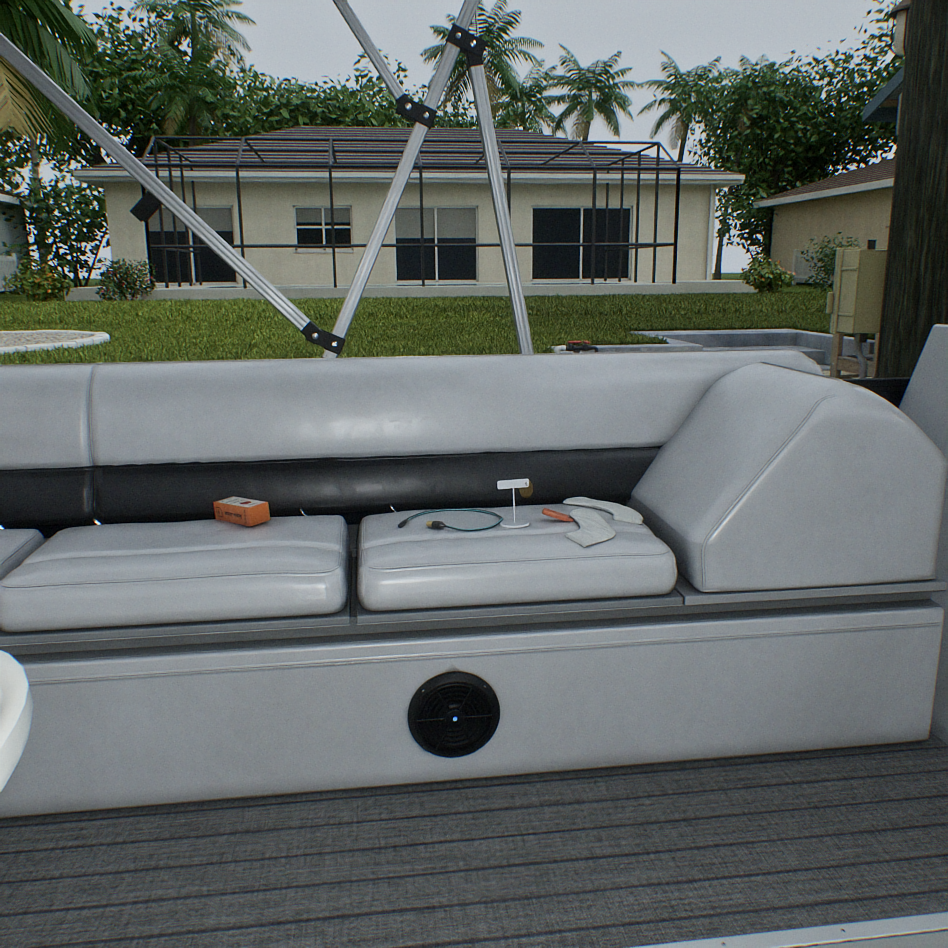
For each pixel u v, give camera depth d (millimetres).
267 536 1650
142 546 1618
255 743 1553
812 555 1623
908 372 2627
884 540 1636
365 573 1531
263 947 1243
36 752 1502
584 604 1582
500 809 1557
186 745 1536
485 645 1569
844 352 7550
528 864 1412
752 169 39261
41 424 1790
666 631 1612
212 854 1443
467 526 1720
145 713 1513
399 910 1313
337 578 1525
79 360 6001
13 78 6655
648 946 1234
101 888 1365
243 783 1567
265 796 1591
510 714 1607
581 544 1601
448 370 1924
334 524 1760
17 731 472
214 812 1555
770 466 1576
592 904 1322
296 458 1873
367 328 8340
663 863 1412
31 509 1793
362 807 1566
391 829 1503
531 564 1566
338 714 1561
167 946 1246
